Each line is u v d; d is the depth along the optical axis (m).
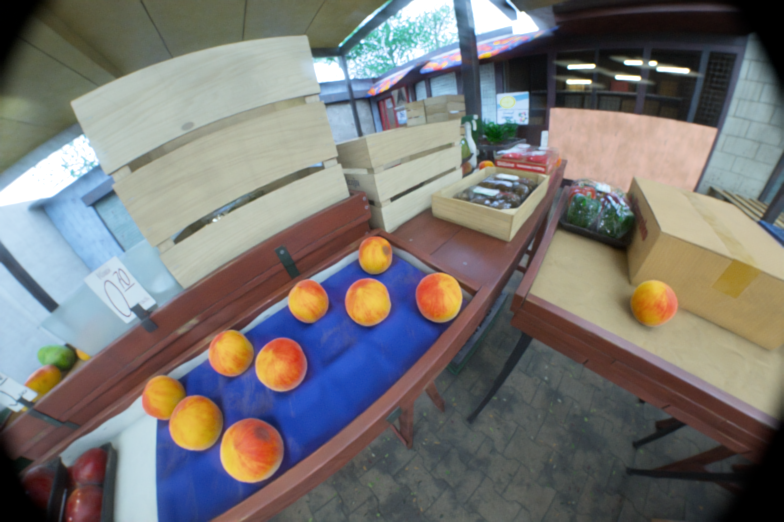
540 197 0.478
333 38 1.457
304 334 0.280
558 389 0.713
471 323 0.260
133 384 0.192
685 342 0.117
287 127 0.291
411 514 0.479
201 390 0.218
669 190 0.234
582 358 0.212
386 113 4.700
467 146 0.718
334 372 0.234
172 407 0.167
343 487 0.594
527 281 0.276
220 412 0.184
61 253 1.156
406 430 0.487
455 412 0.797
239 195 0.280
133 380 0.192
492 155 0.884
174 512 0.083
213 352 0.214
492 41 2.056
